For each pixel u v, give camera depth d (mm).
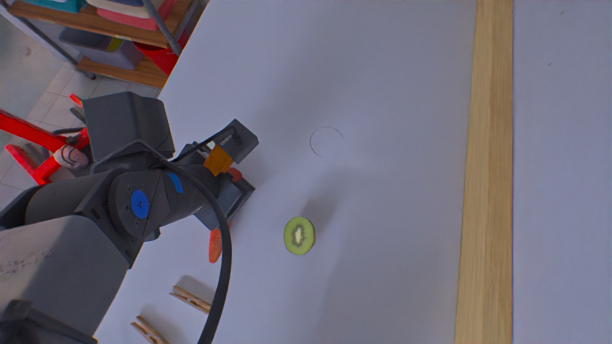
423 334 386
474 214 413
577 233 287
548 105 372
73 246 130
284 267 420
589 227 276
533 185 363
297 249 399
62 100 1620
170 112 521
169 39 1071
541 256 323
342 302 402
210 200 175
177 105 526
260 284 413
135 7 1043
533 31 445
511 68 472
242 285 412
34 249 126
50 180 1412
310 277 415
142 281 417
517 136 419
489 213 385
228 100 529
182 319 398
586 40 337
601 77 304
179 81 546
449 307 398
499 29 503
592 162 290
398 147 488
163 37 1106
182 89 539
